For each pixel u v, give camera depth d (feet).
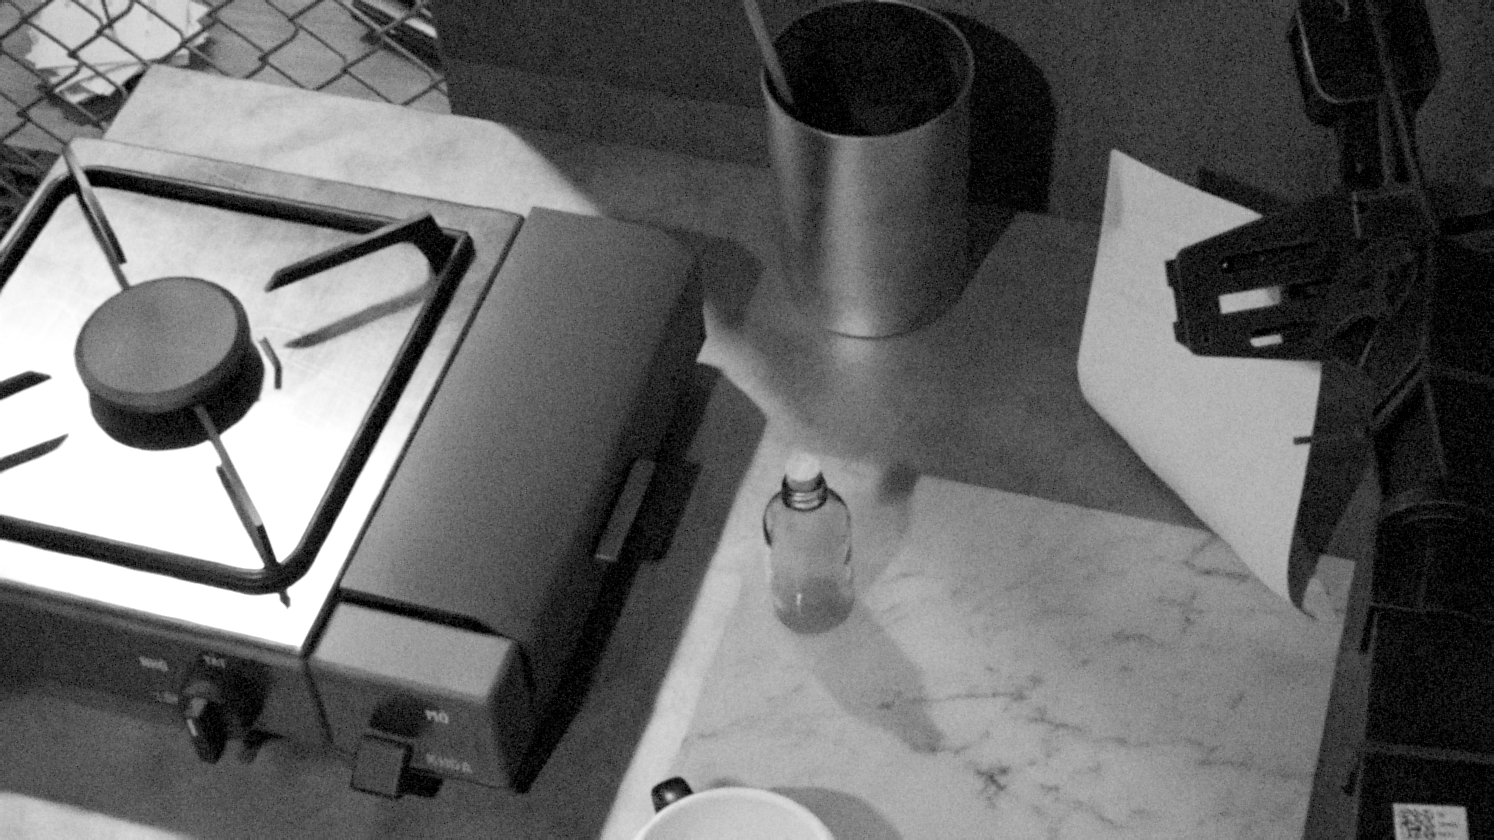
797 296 4.230
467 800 3.667
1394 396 2.767
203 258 4.041
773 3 4.370
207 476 3.738
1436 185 3.164
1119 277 3.913
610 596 3.893
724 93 4.568
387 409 3.802
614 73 4.616
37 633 3.683
